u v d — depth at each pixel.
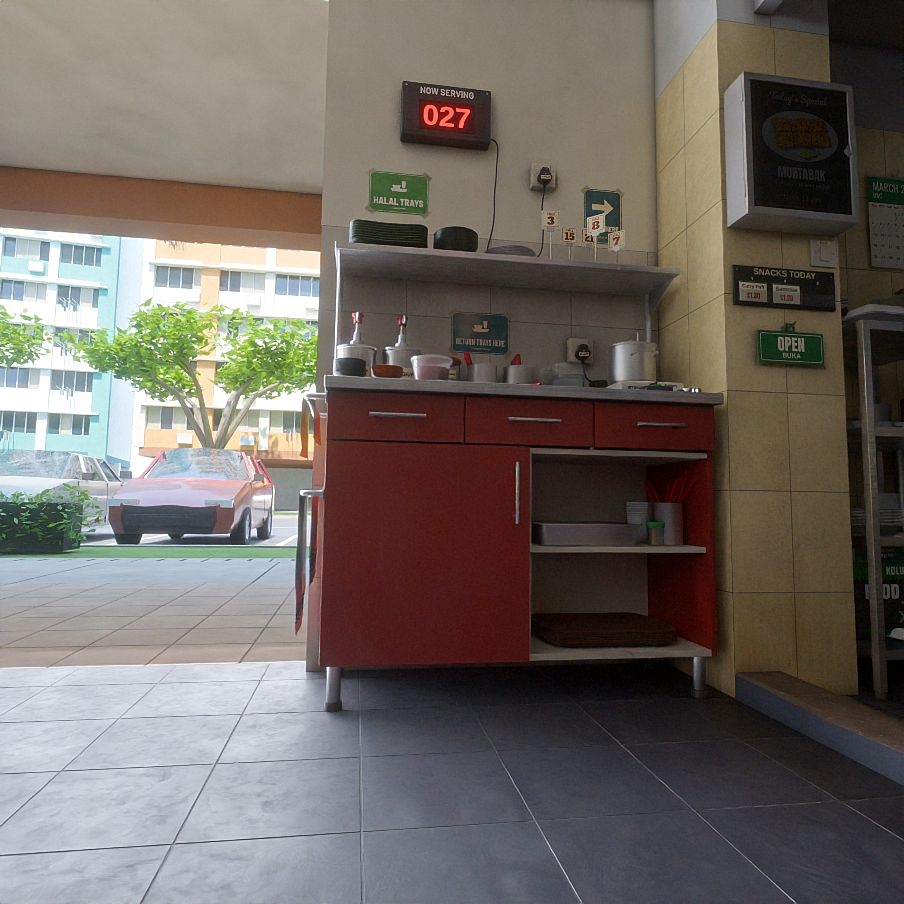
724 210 1.848
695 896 0.841
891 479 2.310
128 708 1.564
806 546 1.791
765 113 1.790
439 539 1.613
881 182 2.406
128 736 1.379
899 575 1.917
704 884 0.868
